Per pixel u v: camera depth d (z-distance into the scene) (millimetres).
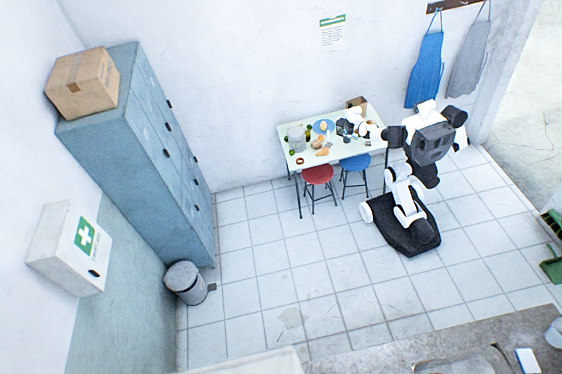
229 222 3537
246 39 2624
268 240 3330
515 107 4007
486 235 3037
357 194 3530
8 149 1505
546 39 4772
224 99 2977
